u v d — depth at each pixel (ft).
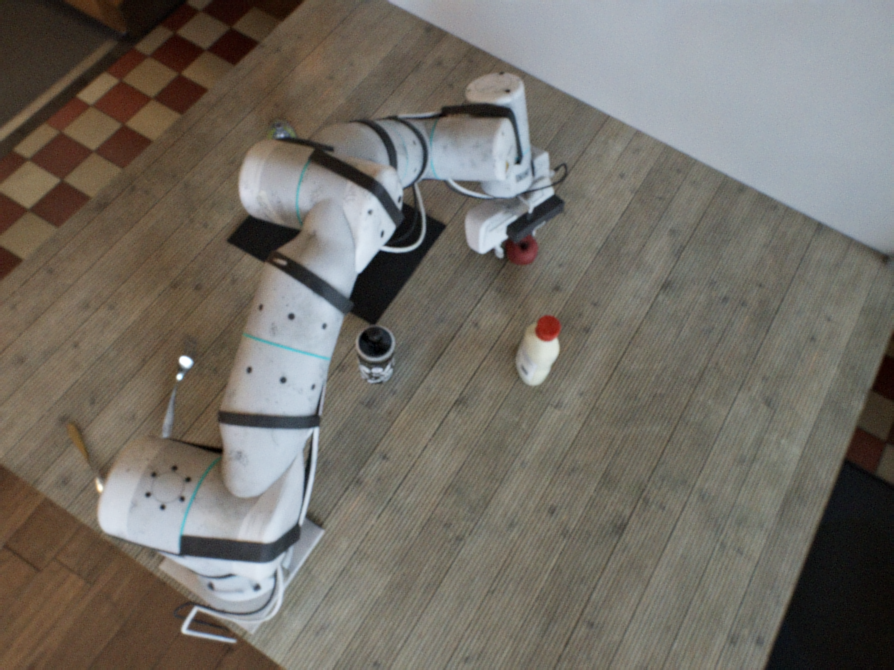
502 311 4.561
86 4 8.785
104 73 8.907
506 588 3.843
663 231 4.915
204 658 6.220
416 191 3.820
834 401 4.456
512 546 3.939
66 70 8.882
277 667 6.246
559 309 4.596
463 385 4.325
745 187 5.129
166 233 4.629
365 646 3.673
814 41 4.094
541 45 5.178
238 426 2.563
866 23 3.872
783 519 4.113
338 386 4.265
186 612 6.364
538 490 4.082
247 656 6.249
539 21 5.024
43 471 3.935
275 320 2.572
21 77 8.784
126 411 4.110
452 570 3.862
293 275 2.570
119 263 4.512
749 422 4.355
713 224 4.970
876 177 4.543
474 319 4.522
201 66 9.069
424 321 4.491
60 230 4.583
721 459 4.241
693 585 3.920
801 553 4.038
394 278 4.592
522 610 3.801
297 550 3.821
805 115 4.476
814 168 4.735
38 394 4.116
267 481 2.582
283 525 2.616
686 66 4.663
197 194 4.774
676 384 4.429
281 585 3.392
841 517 7.145
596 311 4.609
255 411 2.558
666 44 4.619
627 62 4.887
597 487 4.115
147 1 9.034
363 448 4.114
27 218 7.954
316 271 2.587
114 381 4.181
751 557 4.008
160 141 4.937
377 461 4.088
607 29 4.772
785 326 4.661
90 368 4.204
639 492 4.120
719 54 4.472
